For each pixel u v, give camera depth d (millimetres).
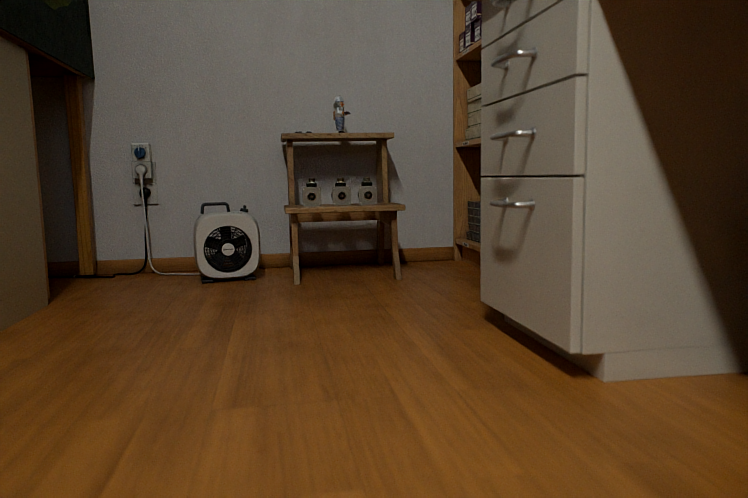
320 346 1251
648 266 997
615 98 954
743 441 787
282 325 1434
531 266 1131
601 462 734
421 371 1080
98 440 824
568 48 963
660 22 951
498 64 1194
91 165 2211
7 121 1516
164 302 1730
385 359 1154
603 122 955
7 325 1469
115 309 1651
